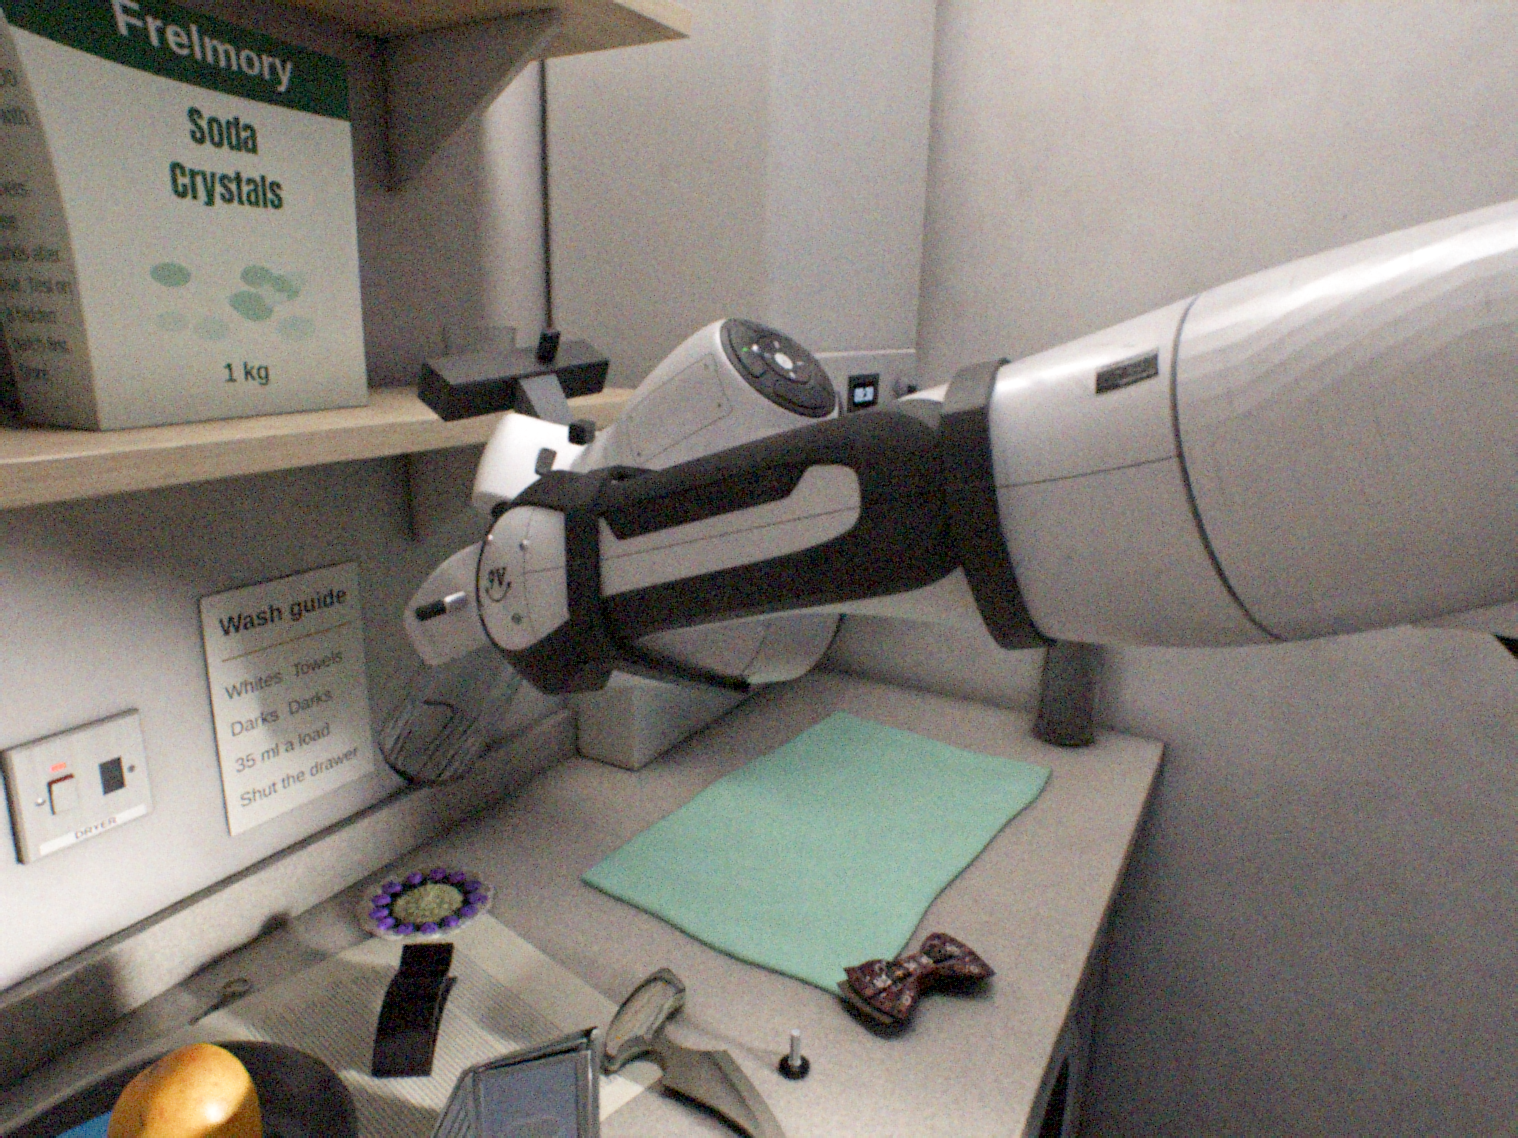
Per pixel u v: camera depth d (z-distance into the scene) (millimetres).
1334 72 1028
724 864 947
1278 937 1245
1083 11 1132
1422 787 1128
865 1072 693
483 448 862
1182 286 1144
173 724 749
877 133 1047
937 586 295
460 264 937
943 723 1304
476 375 562
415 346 904
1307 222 1067
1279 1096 1288
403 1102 653
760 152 883
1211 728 1234
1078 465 275
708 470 340
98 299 510
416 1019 685
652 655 410
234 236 575
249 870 817
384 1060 667
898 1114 655
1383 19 1004
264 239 593
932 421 288
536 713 1134
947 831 1018
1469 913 1134
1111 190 1160
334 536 856
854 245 1037
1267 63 1054
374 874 924
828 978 784
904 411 294
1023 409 286
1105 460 271
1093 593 283
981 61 1201
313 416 613
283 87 589
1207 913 1285
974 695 1386
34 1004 678
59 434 507
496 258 977
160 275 538
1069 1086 1229
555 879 924
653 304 975
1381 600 244
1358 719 1147
